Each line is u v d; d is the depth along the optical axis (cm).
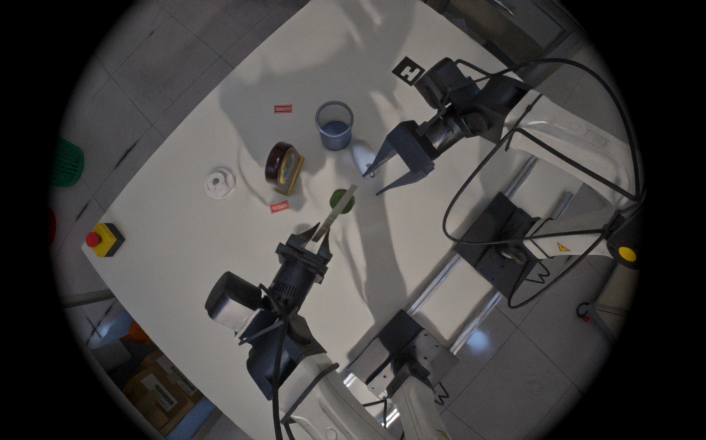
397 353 60.8
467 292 65.0
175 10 157.3
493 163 68.2
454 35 72.1
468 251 63.4
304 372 26.1
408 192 67.6
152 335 64.1
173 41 154.5
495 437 129.6
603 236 28.2
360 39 72.0
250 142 69.1
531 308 137.1
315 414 24.1
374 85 70.5
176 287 65.4
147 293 65.2
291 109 69.8
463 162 68.3
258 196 67.6
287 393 25.9
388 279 65.4
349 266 65.8
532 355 134.4
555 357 134.0
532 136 27.7
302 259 36.4
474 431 130.3
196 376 63.1
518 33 108.8
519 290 138.1
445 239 66.3
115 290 65.3
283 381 28.2
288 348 27.7
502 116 30.2
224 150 68.9
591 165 25.5
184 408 98.7
